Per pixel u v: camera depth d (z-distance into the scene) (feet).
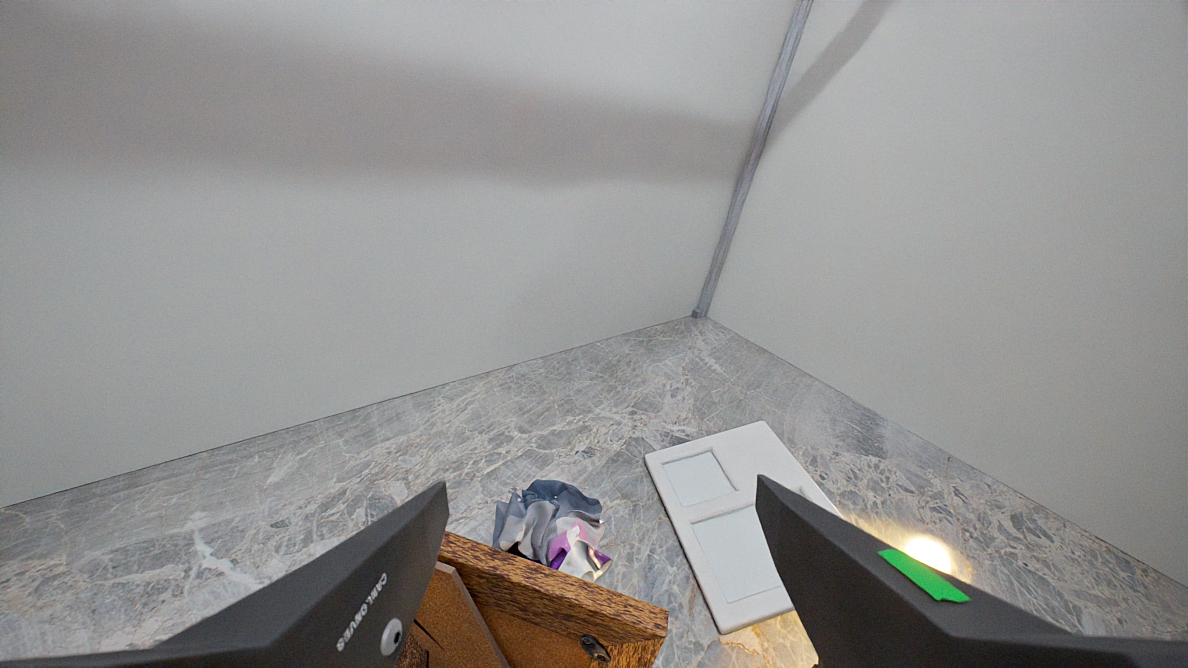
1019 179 2.240
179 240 1.416
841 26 2.691
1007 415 2.431
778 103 3.038
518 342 2.586
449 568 0.806
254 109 1.388
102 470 1.566
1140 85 1.919
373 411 2.109
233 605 0.233
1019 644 0.171
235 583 1.370
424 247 1.953
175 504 1.550
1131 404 2.094
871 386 2.911
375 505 1.685
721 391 2.802
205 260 1.482
